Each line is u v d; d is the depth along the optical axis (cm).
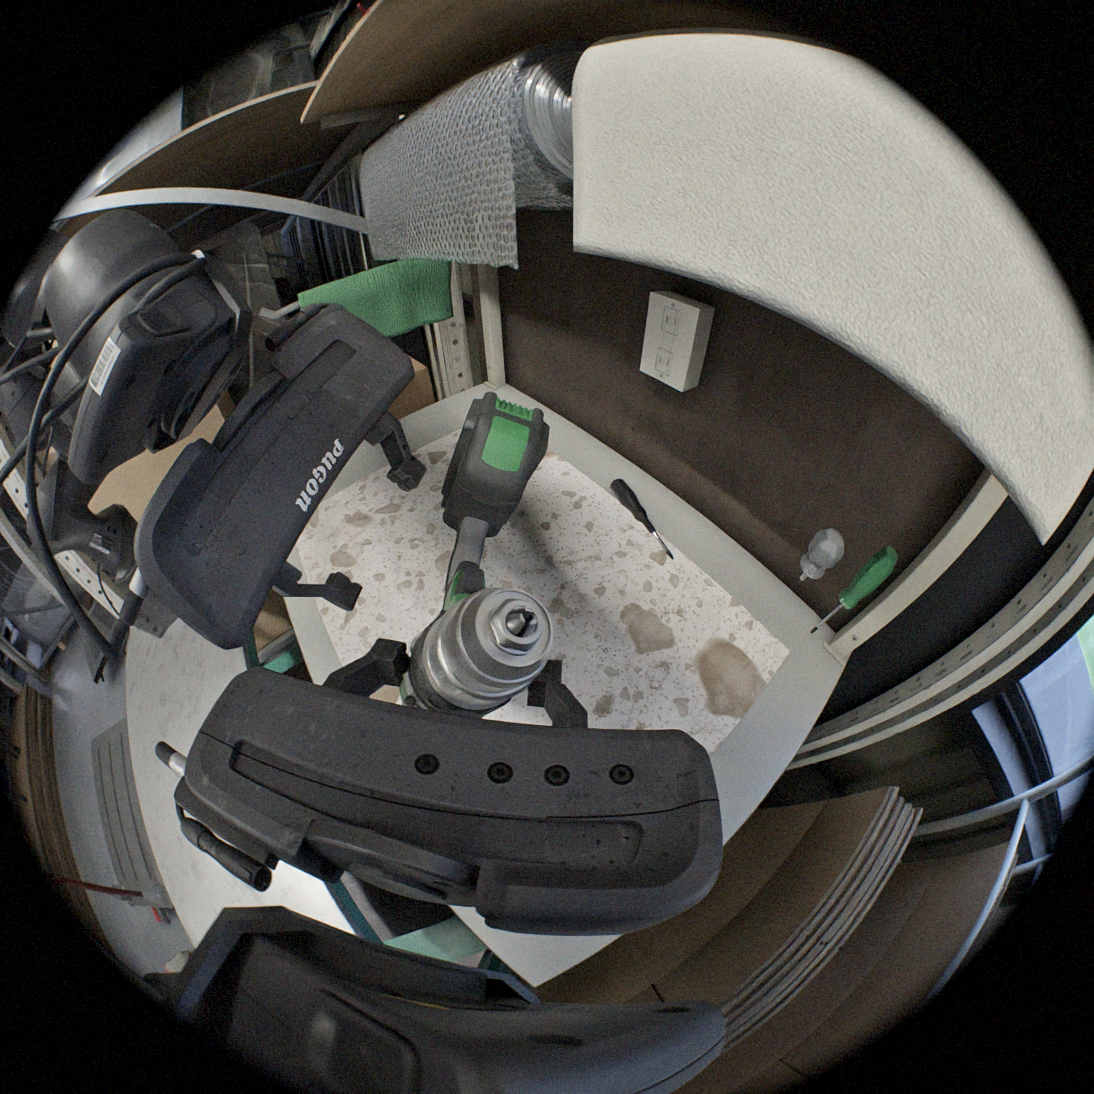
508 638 11.4
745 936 24.9
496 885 6.7
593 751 11.3
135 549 8.3
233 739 9.2
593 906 5.9
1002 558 16.2
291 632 110.5
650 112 7.9
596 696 39.7
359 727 11.3
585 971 39.8
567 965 20.6
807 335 27.9
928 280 5.0
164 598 9.4
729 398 41.9
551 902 5.9
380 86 13.2
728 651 42.2
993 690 17.8
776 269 11.0
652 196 12.7
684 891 6.1
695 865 6.8
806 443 35.8
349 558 51.6
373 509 57.5
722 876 47.7
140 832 45.6
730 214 10.6
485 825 8.9
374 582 49.1
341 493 60.3
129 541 32.9
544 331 62.7
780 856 38.6
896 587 28.7
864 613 35.0
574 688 40.4
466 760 10.7
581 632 44.5
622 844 8.4
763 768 32.9
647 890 6.2
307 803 8.3
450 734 11.6
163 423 10.1
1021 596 12.7
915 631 31.3
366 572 50.1
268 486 14.0
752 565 50.0
